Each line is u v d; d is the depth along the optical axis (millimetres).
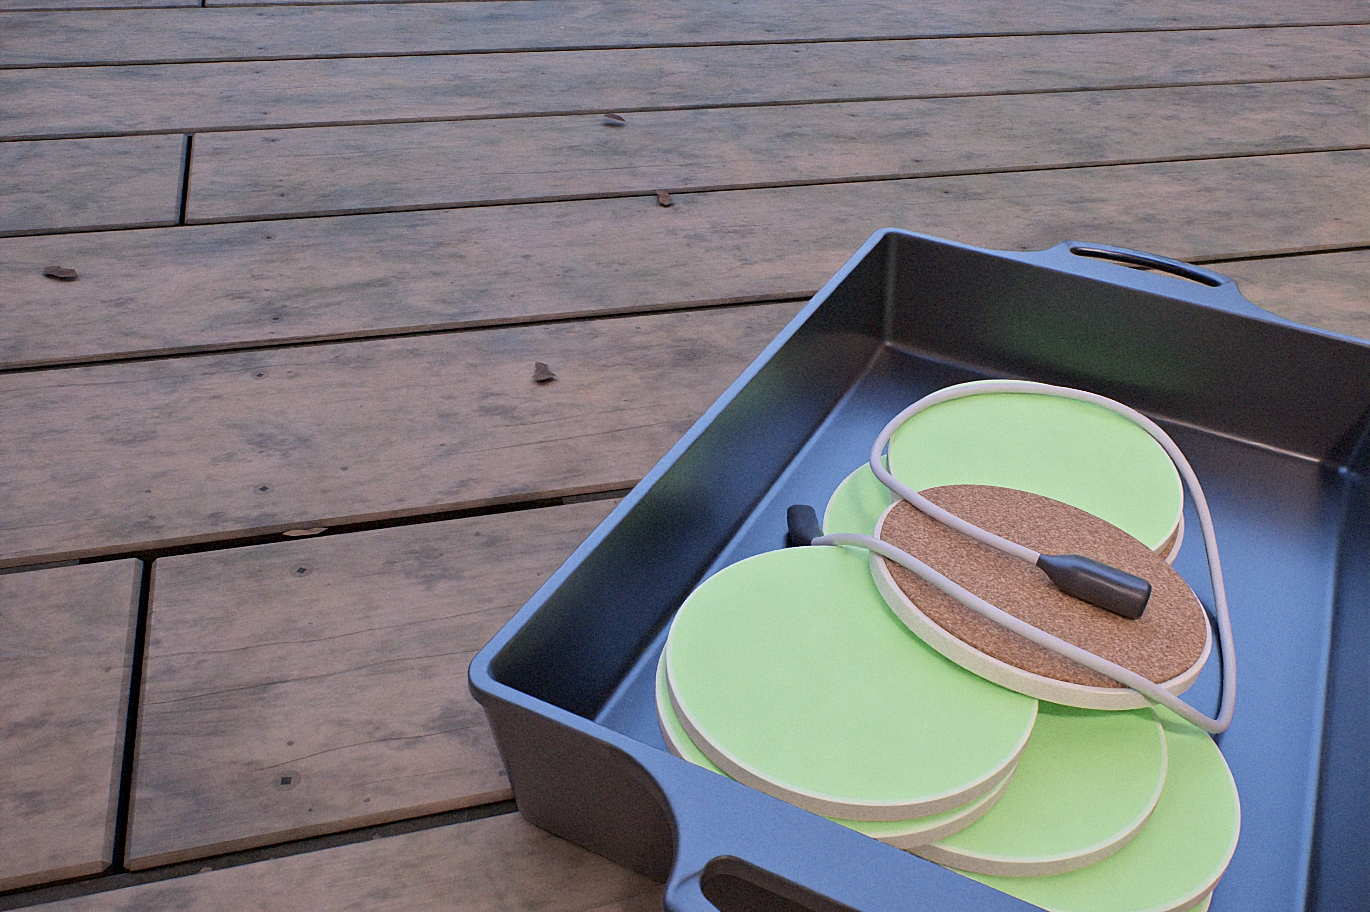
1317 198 805
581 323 616
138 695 415
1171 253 722
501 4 1082
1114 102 949
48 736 381
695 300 641
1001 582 386
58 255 645
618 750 311
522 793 351
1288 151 883
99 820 357
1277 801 380
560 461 517
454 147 800
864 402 559
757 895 326
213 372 560
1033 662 353
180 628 424
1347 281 705
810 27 1074
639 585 408
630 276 660
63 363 562
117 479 491
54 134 784
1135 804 345
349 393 552
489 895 344
